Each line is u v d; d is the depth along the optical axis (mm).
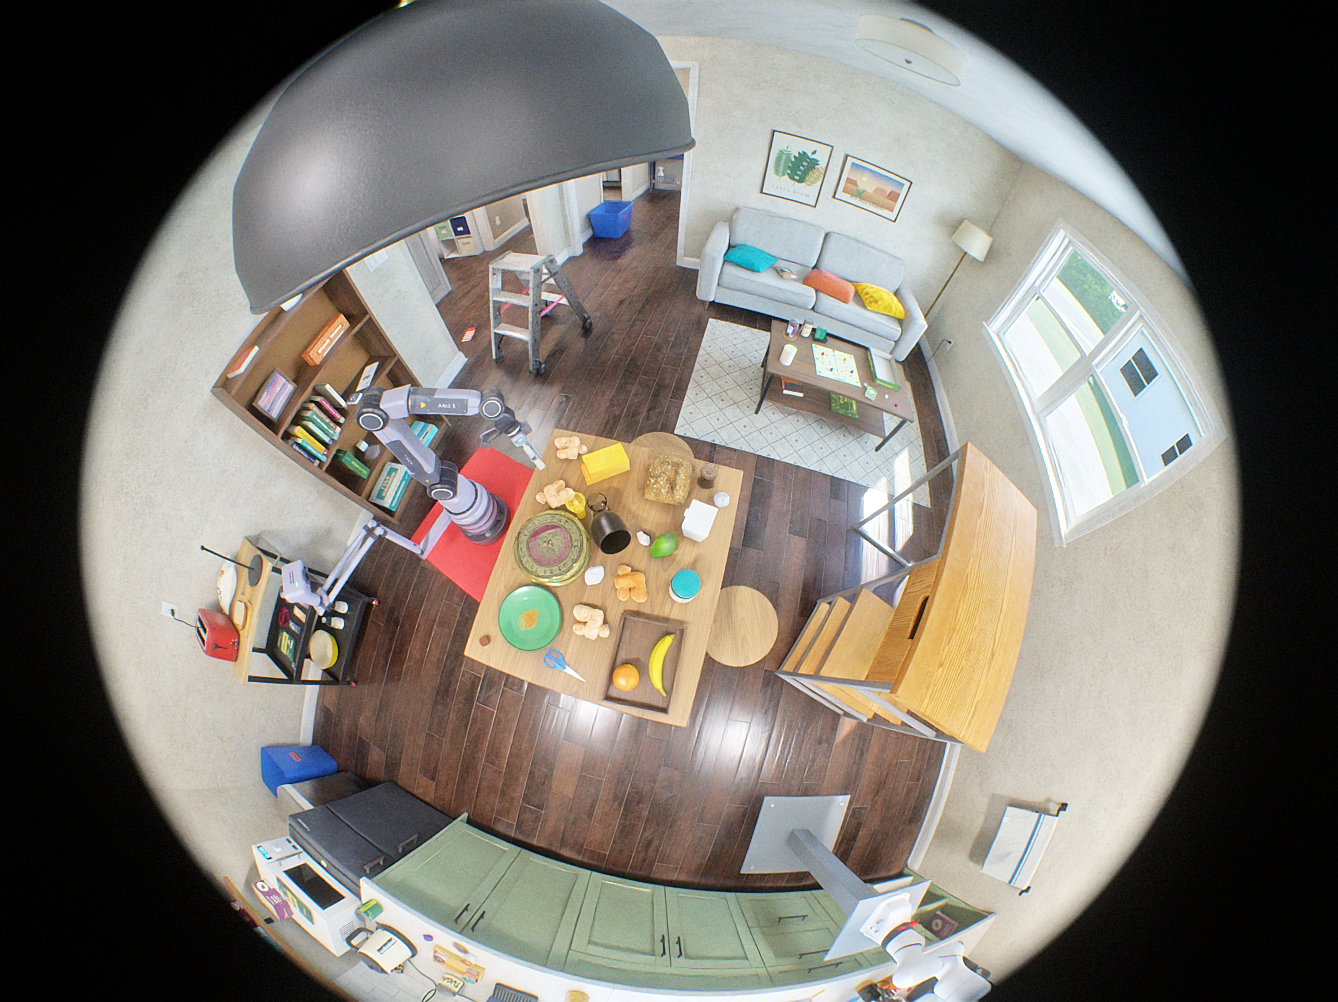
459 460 2012
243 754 606
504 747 1406
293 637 1056
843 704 1306
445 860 784
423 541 990
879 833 1189
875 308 2075
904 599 930
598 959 482
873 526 1919
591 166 79
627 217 3148
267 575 824
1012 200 884
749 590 1303
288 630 1064
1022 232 952
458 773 1318
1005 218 1066
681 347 2424
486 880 767
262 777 663
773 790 1356
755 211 2039
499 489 1281
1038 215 702
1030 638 1089
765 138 1510
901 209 1645
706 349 2417
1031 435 1300
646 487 1066
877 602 1272
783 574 1797
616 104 62
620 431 2110
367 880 409
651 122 77
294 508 1201
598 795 1339
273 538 1072
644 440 1546
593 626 915
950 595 777
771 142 1523
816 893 966
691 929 732
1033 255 943
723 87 1135
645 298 2676
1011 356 1476
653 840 1245
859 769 1375
